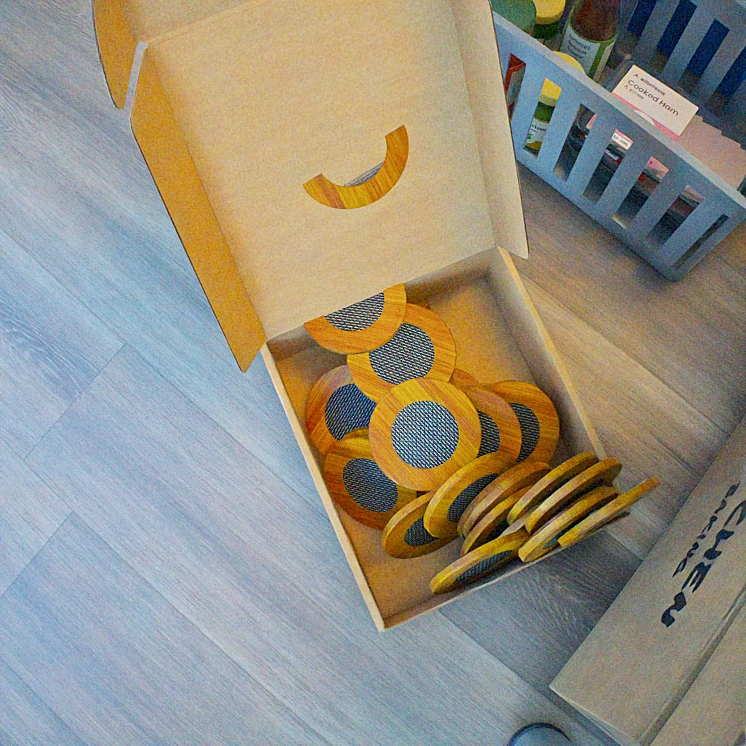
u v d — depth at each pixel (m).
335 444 0.705
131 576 0.731
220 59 0.531
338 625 0.720
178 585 0.729
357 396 0.734
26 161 0.850
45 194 0.838
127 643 0.714
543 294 0.806
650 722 0.457
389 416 0.666
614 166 0.784
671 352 0.790
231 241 0.620
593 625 0.719
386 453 0.667
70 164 0.848
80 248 0.820
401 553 0.705
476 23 0.529
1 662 0.706
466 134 0.633
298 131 0.584
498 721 0.696
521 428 0.699
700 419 0.772
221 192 0.592
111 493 0.752
